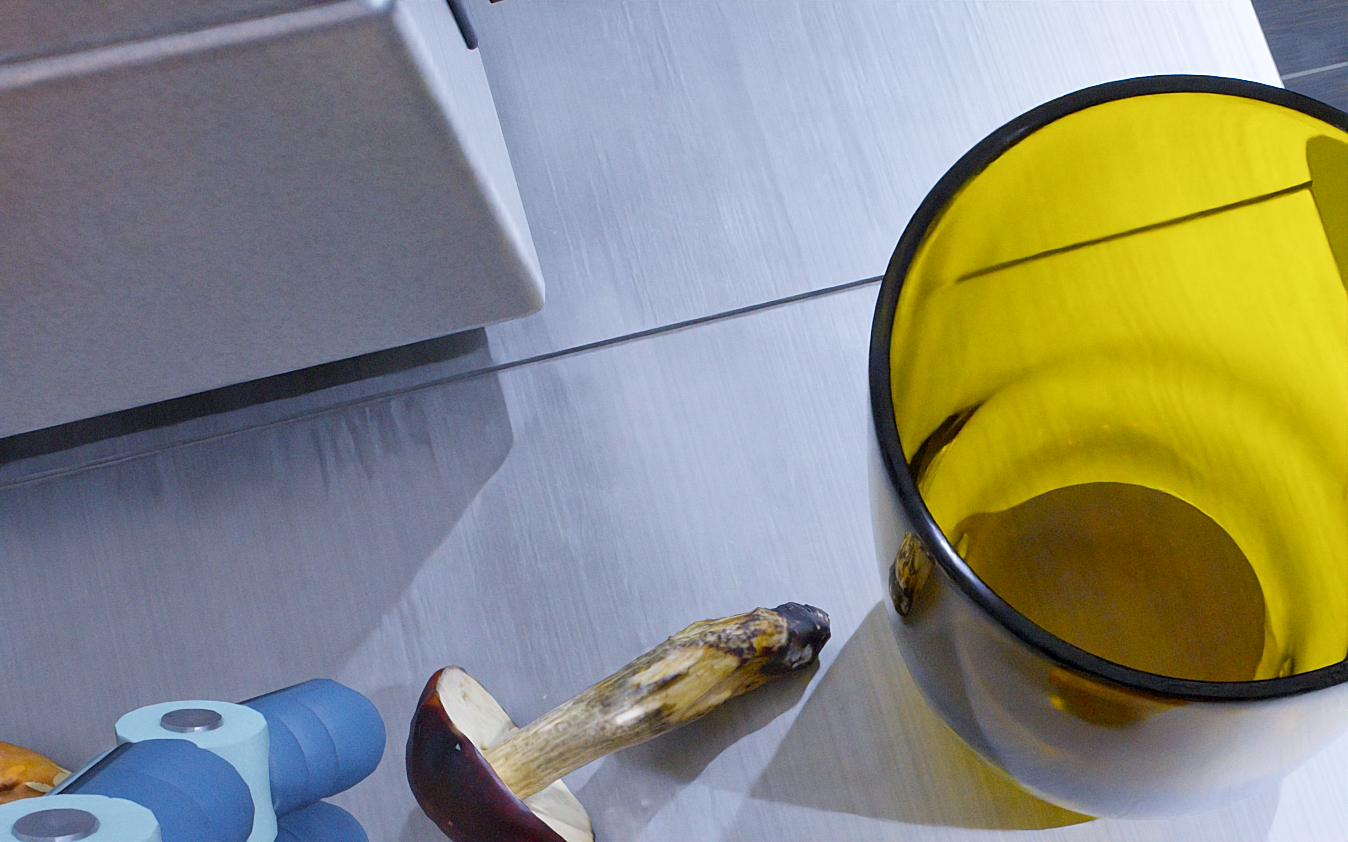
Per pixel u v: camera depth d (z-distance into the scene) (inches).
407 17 6.32
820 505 9.22
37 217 6.62
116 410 8.18
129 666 8.61
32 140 6.21
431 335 8.40
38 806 4.10
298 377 9.06
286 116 6.51
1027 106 9.93
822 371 9.40
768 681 8.82
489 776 7.35
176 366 7.94
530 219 9.42
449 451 9.06
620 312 9.35
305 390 9.05
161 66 6.06
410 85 6.57
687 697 8.23
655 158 9.59
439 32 7.13
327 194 7.05
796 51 9.84
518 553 8.97
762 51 9.82
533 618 8.90
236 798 4.67
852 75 9.85
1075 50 10.05
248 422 8.97
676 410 9.26
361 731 5.33
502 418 9.13
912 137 9.80
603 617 8.95
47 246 6.81
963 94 9.90
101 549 8.73
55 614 8.63
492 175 7.53
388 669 8.76
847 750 8.93
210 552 8.79
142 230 6.90
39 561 8.68
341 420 9.03
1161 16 10.17
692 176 9.59
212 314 7.63
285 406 9.01
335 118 6.61
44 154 6.30
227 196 6.86
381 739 5.44
